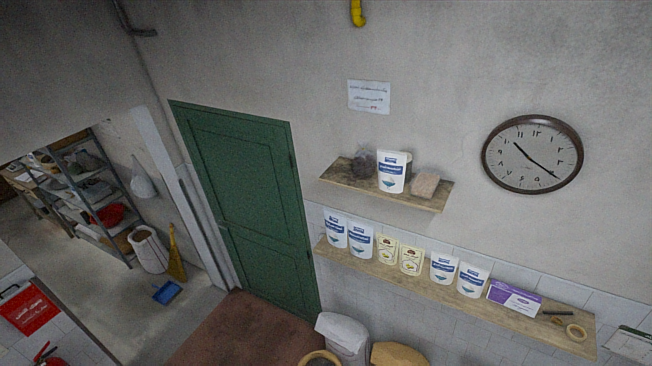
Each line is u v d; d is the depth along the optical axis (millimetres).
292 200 2198
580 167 1167
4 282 1812
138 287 3692
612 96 1039
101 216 3880
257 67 1706
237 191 2500
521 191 1324
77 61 1860
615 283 1382
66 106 1866
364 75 1427
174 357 3010
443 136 1401
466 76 1222
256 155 2135
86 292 3699
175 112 2313
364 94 1477
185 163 2634
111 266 3985
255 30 1583
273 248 2728
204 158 2485
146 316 3382
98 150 3405
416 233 1797
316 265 2509
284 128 1857
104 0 1903
